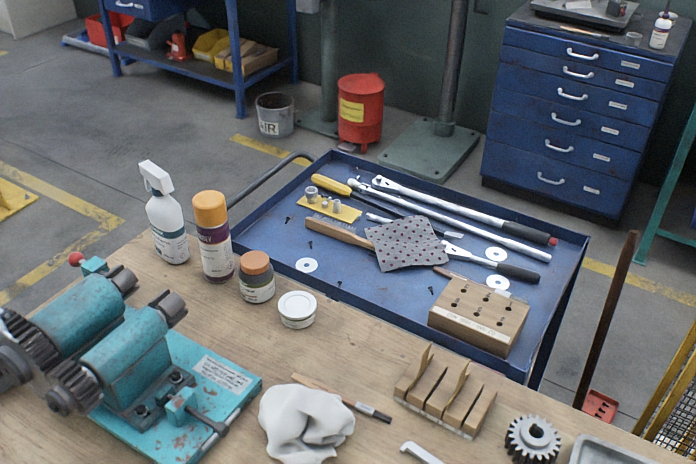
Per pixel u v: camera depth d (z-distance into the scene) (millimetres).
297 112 3742
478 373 1144
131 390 1008
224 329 1216
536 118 2747
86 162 3261
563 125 2697
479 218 1566
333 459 1000
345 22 3668
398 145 3353
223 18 4158
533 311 1335
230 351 1173
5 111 3697
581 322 2423
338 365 1153
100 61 4293
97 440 1015
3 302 2438
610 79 2482
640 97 2459
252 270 1218
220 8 4124
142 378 1024
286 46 4002
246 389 1069
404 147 3337
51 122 3597
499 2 3117
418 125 3533
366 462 997
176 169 3223
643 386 2180
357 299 1317
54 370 922
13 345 932
